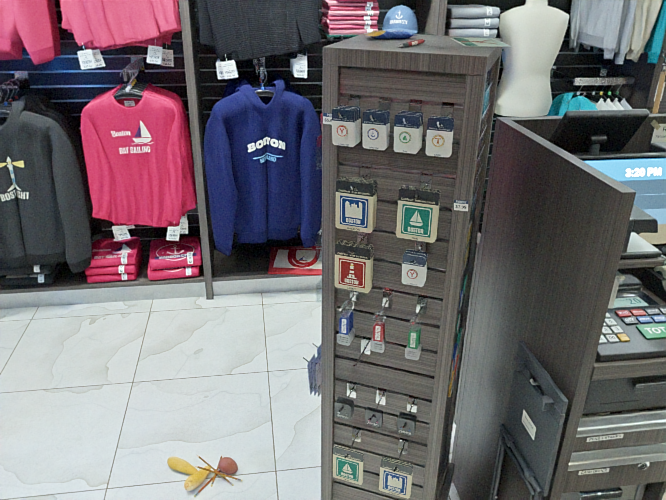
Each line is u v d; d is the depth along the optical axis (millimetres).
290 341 3021
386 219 1370
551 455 1396
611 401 1372
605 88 3620
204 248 3243
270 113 2935
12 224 2945
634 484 1504
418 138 1210
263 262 3550
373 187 1263
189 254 3341
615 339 1339
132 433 2418
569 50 3485
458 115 1219
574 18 3284
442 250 1354
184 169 3105
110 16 2681
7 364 2819
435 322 1437
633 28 2989
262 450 2343
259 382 2723
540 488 1451
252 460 2295
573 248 1302
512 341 1635
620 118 1533
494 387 1777
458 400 2103
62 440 2378
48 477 2207
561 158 1332
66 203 2994
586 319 1265
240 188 3090
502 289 1683
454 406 1879
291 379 2745
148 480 2200
